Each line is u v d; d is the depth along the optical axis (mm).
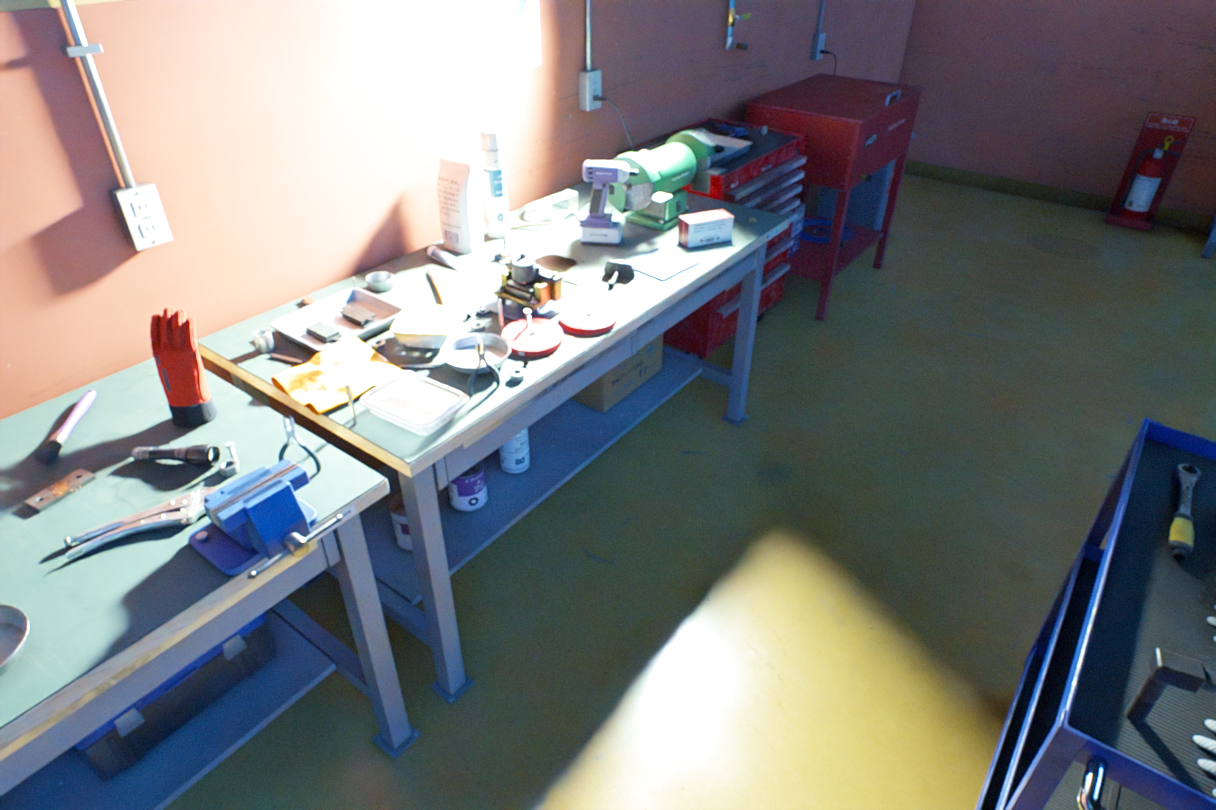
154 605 1120
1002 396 3044
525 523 2418
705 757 1772
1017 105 4816
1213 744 918
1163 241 4404
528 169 2505
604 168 2137
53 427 1484
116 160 1511
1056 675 1378
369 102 1941
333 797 1688
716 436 2808
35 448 1428
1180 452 1407
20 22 1329
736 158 2822
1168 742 927
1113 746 923
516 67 2305
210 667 1619
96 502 1305
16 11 1320
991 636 2065
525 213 2472
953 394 3053
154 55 1513
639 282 2047
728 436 2809
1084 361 3275
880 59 4755
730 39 3151
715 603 2153
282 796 1689
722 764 1758
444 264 2135
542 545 2338
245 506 1117
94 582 1156
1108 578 1148
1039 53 4626
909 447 2761
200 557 1200
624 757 1770
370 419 1513
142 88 1516
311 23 1748
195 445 1377
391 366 1660
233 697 1679
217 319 1811
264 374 1649
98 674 1039
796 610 2134
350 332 1803
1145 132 4482
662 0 2771
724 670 1969
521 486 2276
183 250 1691
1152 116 4428
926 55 5001
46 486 1339
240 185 1745
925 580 2230
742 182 2747
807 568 2266
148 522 1241
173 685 1551
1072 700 938
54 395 1580
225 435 1466
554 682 1936
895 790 1710
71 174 1469
